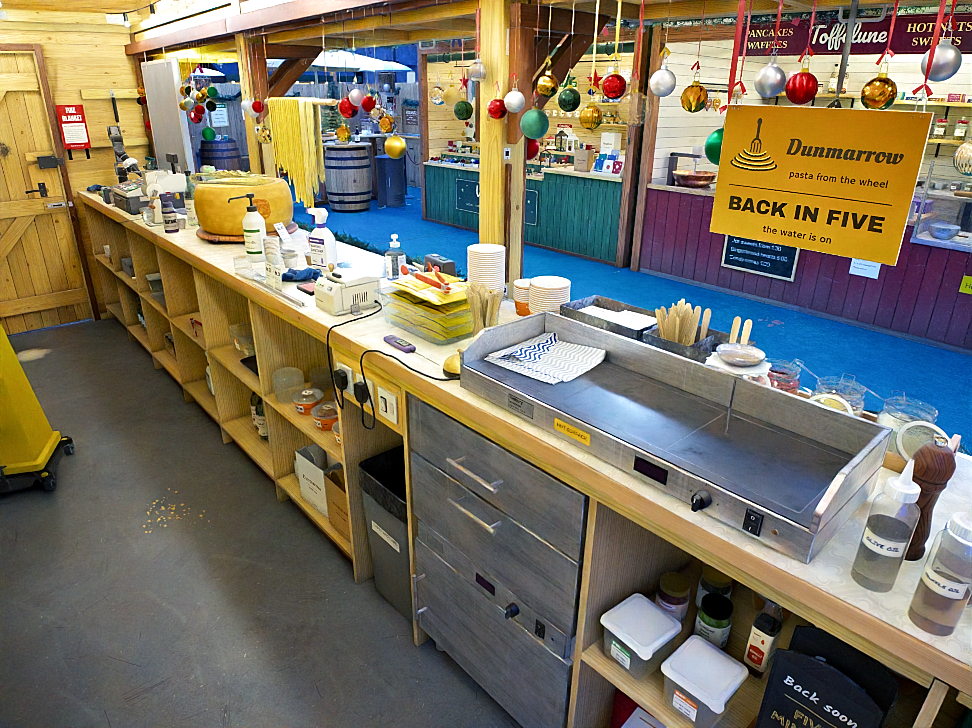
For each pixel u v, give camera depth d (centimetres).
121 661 190.1
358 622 207.5
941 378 395.7
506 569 147.9
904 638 78.2
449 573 169.7
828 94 641.3
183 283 333.2
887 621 80.3
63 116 423.3
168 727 170.0
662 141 596.9
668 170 607.8
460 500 151.8
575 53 190.9
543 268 638.6
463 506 155.2
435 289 171.5
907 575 88.2
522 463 132.8
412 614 204.2
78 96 432.7
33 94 414.6
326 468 257.7
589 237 665.9
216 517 258.1
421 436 161.9
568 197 673.4
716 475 100.3
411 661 193.2
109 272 476.2
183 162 400.3
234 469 291.7
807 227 119.1
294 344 250.4
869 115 106.2
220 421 308.0
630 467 110.5
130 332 438.5
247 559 235.0
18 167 421.7
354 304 192.5
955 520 73.7
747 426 115.4
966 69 564.5
